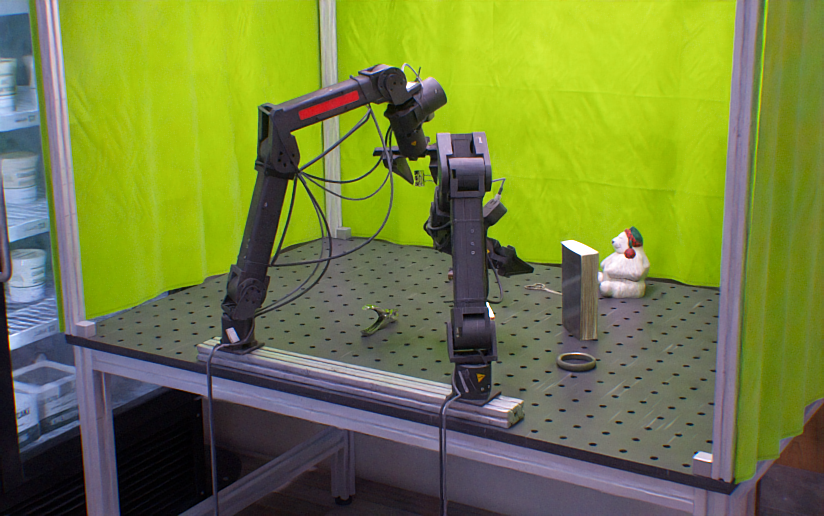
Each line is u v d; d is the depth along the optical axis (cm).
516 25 299.2
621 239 281.9
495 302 224.8
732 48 273.6
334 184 332.6
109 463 271.1
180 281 294.1
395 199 327.8
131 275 278.9
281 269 308.1
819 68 193.4
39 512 287.5
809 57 191.2
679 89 283.5
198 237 294.7
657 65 283.4
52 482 288.0
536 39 296.5
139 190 278.4
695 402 222.3
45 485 286.3
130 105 272.9
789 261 192.2
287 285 294.8
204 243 299.8
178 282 293.8
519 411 214.8
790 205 189.5
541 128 301.4
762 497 315.7
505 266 246.6
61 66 249.2
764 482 314.5
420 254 319.7
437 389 221.4
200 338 259.1
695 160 284.3
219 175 299.2
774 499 314.3
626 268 280.2
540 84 298.8
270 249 239.2
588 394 226.4
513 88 303.2
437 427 219.2
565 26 293.1
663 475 197.1
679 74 282.6
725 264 183.8
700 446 204.3
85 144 264.0
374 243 330.9
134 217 277.9
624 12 285.5
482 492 348.5
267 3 308.2
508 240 313.0
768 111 177.6
